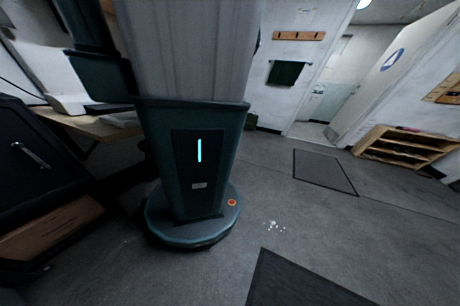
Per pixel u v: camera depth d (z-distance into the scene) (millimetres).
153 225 581
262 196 1080
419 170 1816
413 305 595
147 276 585
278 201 1051
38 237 507
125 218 802
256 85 2172
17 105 330
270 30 1716
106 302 509
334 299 581
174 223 583
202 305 528
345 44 2849
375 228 927
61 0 163
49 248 560
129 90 232
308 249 757
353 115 2117
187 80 217
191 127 267
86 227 648
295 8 1525
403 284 659
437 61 1368
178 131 264
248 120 2436
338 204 1092
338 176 1458
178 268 621
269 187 1186
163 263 631
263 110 2374
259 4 177
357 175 1527
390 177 1567
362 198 1189
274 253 717
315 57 1703
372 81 2008
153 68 195
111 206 699
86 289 532
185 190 419
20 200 406
